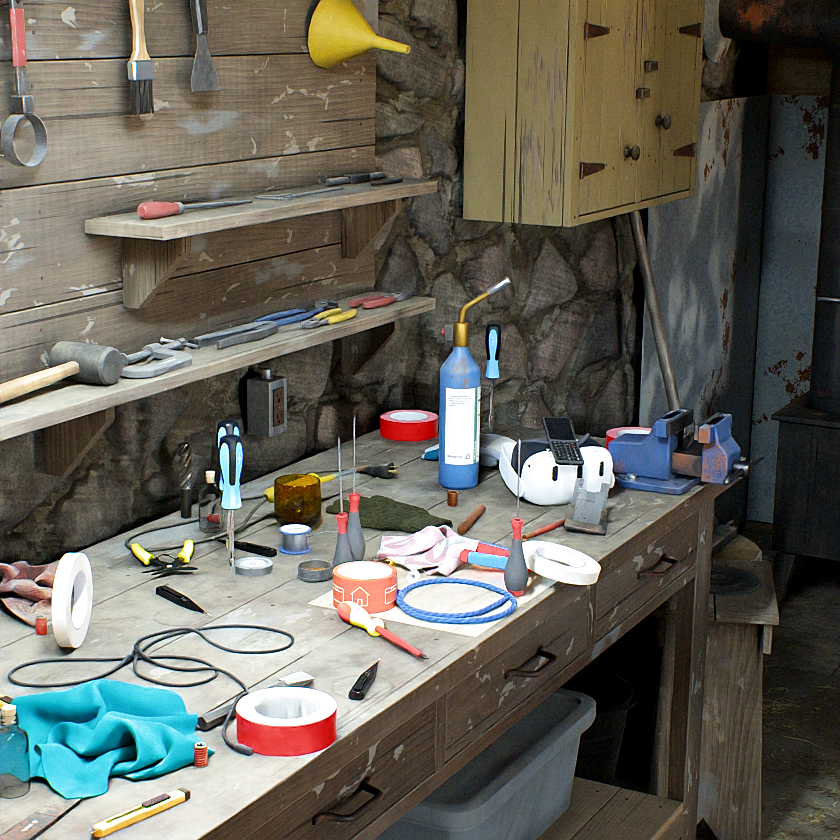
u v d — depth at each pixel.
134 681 2.212
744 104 5.374
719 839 3.684
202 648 2.330
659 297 4.907
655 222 4.804
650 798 3.475
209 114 2.882
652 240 4.800
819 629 5.007
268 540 2.808
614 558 2.794
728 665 3.591
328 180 3.161
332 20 3.090
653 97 4.020
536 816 3.262
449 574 2.648
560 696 3.424
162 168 2.786
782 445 4.997
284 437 3.274
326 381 3.385
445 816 2.918
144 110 2.650
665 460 3.137
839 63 4.828
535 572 2.663
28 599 2.480
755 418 5.850
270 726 1.988
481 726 2.527
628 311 4.847
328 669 2.261
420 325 3.735
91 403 2.458
